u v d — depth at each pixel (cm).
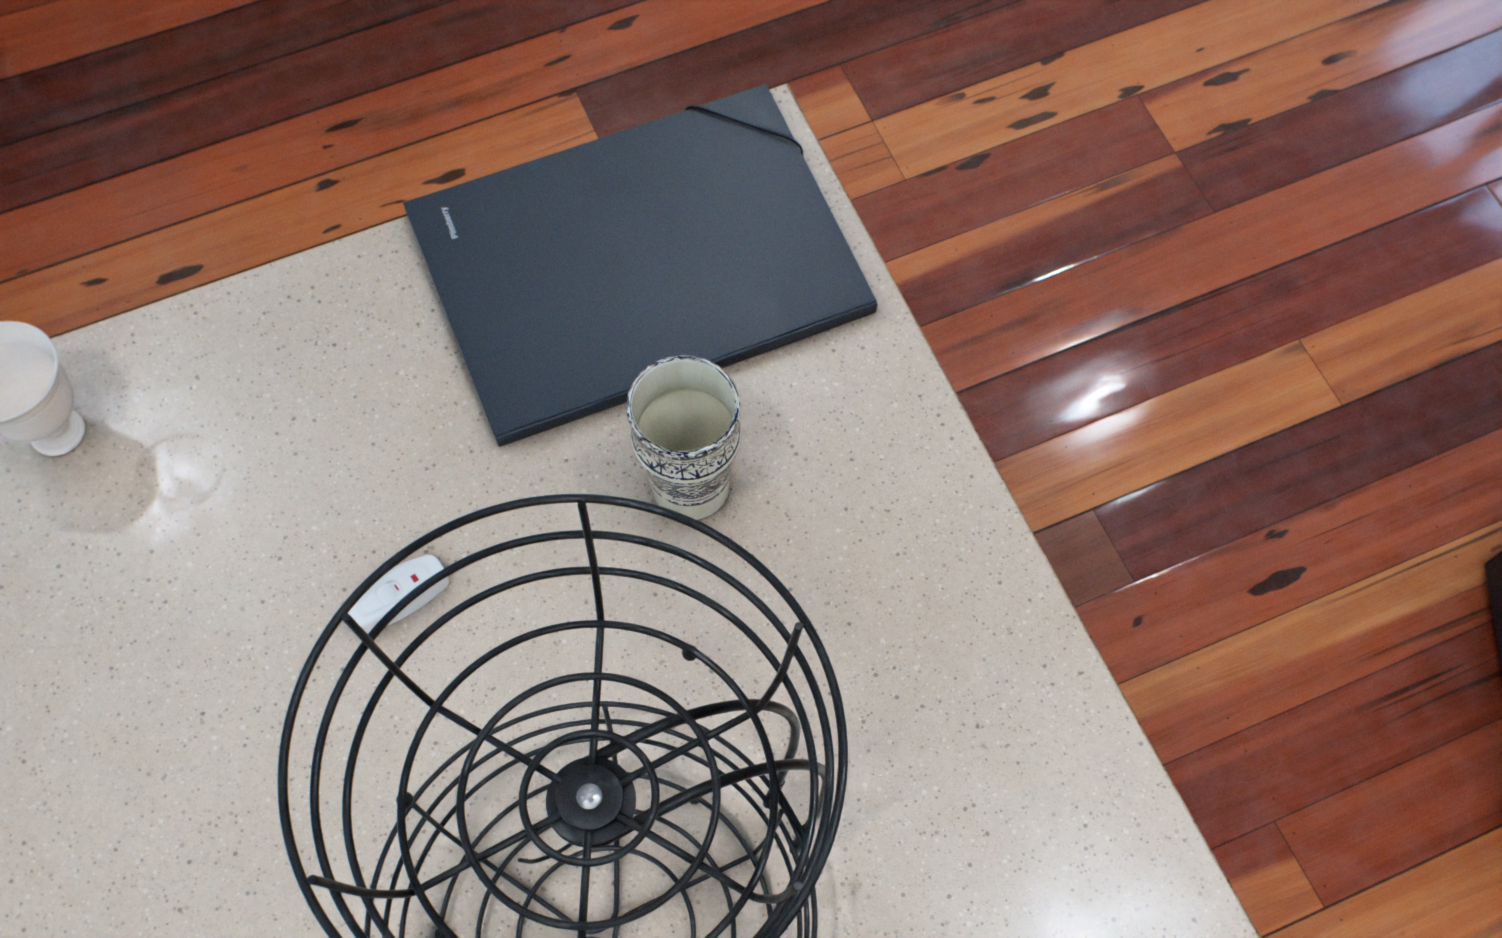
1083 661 95.6
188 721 93.8
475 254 105.5
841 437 101.6
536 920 55.6
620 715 94.1
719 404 93.8
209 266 213.5
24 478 100.1
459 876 90.2
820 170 109.9
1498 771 186.3
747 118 110.0
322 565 97.9
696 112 110.2
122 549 98.2
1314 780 185.8
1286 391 206.6
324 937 88.8
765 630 96.3
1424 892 180.6
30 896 89.6
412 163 220.4
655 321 103.5
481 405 102.4
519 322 103.4
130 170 219.7
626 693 94.6
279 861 90.5
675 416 95.7
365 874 90.2
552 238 106.0
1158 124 223.6
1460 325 210.6
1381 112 224.6
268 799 91.9
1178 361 208.3
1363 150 221.9
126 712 94.0
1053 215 217.4
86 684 94.7
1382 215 217.6
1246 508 199.8
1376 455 202.9
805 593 97.3
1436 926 179.0
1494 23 230.7
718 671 59.3
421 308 105.3
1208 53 228.7
